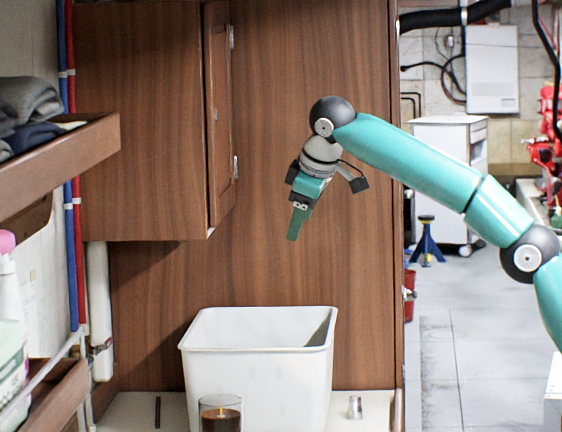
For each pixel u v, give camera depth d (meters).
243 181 3.499
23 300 2.759
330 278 3.506
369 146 2.636
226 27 3.389
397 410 3.254
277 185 3.492
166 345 3.562
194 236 3.119
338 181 3.478
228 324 3.491
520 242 2.581
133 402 3.476
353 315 3.511
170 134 3.099
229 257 3.523
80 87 3.105
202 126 3.091
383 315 3.504
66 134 2.090
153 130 3.101
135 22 3.078
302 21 3.442
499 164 11.230
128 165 3.115
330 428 3.225
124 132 3.107
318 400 3.112
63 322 3.079
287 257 3.510
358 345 3.518
